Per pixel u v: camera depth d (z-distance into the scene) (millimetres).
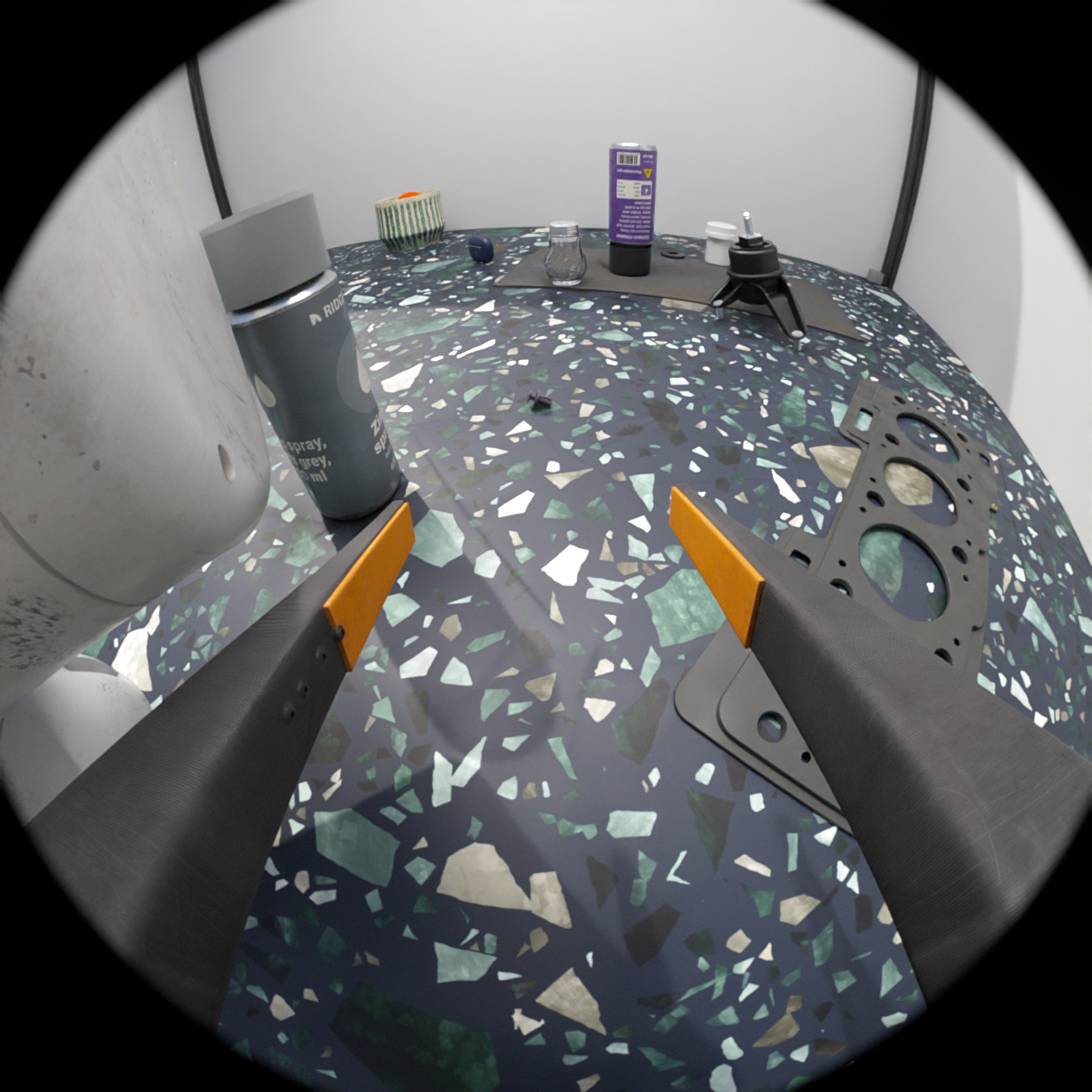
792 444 307
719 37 404
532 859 149
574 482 286
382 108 645
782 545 241
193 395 59
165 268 56
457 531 263
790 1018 87
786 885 130
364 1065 78
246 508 79
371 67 551
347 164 772
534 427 326
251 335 163
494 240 773
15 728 76
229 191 830
